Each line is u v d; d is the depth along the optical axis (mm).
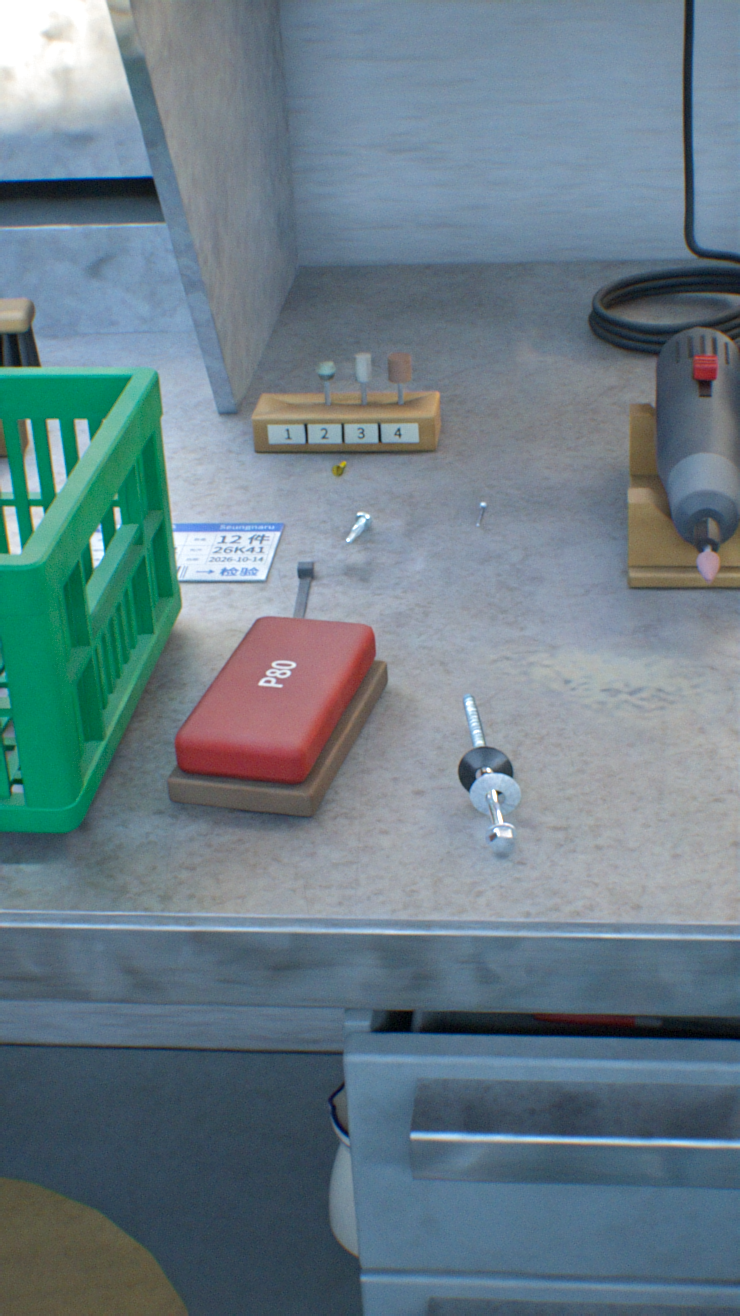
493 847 839
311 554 1084
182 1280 1550
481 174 1438
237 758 870
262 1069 1751
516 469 1160
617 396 1242
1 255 1363
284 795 871
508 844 839
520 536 1089
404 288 1423
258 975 826
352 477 1163
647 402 1231
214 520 1126
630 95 1402
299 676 910
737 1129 837
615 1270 914
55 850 863
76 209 1461
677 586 1029
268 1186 1631
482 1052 871
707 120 1405
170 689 972
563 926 805
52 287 1369
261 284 1325
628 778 886
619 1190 892
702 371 1066
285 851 854
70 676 855
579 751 907
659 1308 919
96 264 1359
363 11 1395
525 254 1461
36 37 1294
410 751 914
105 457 890
